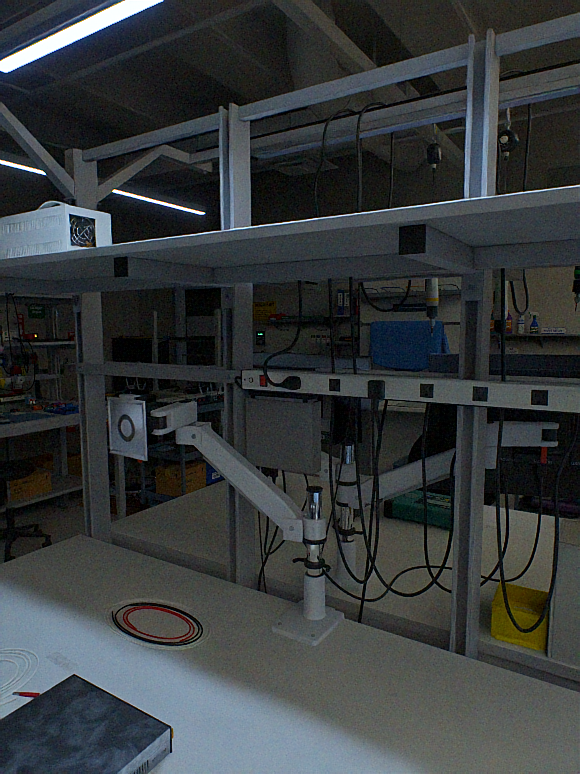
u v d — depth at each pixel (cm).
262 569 137.4
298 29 404.0
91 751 78.0
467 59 98.7
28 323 719.4
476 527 105.2
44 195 728.0
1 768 74.9
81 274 136.4
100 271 129.4
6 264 118.6
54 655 108.2
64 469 438.3
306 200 692.9
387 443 422.7
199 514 189.7
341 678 100.8
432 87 584.2
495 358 127.2
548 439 113.3
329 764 80.9
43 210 129.7
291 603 128.3
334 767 80.3
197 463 421.1
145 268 105.8
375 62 478.6
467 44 98.2
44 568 147.4
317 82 415.8
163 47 426.7
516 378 105.0
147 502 454.8
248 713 91.7
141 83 555.2
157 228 838.2
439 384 100.1
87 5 91.9
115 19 93.8
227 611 124.8
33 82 486.1
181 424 118.2
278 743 85.1
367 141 506.5
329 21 268.1
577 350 543.9
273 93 512.4
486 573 143.4
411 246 72.1
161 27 398.1
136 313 874.6
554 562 103.4
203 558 153.8
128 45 493.9
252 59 450.0
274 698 95.4
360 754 82.8
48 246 130.2
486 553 156.0
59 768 74.9
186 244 89.9
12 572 145.1
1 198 679.2
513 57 494.8
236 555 137.6
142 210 851.8
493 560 151.3
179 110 602.5
